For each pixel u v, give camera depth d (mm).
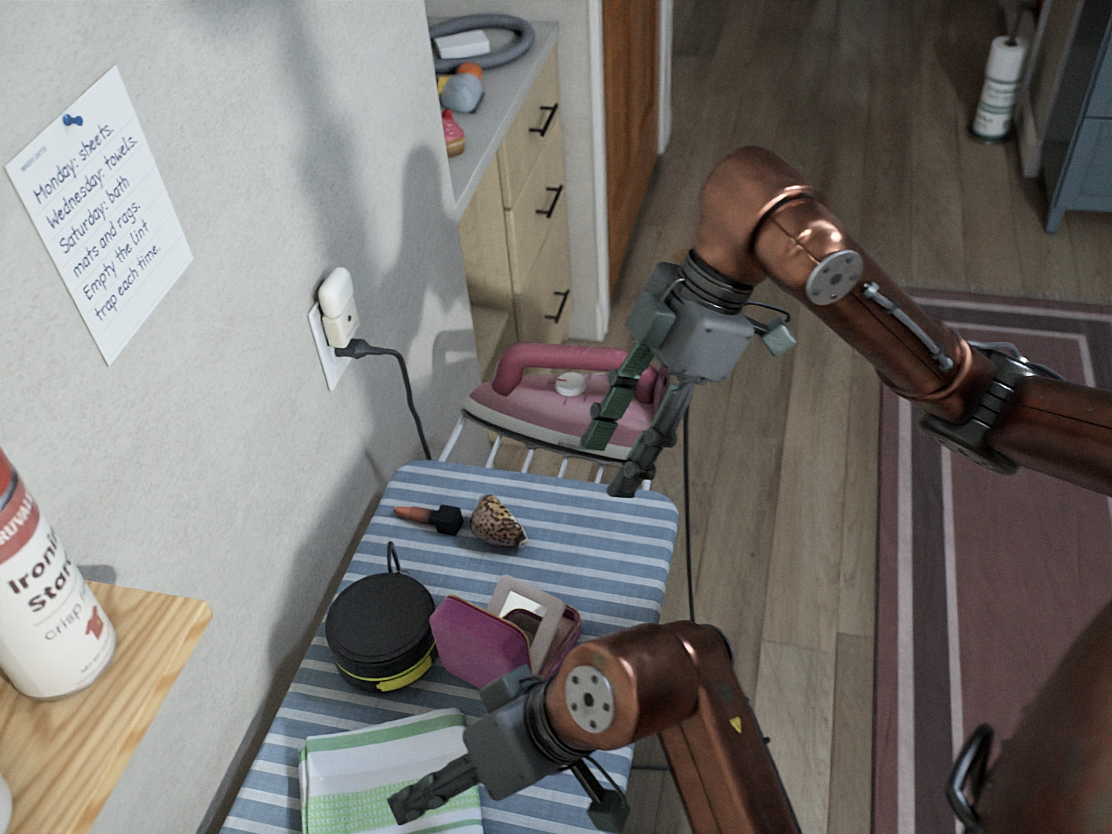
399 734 1035
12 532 574
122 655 680
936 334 875
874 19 4254
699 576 2261
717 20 4341
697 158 3548
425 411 1538
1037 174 3327
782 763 1941
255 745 1137
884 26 4201
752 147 807
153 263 846
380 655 1056
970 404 940
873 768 1919
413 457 1512
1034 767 518
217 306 950
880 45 4080
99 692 661
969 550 2266
